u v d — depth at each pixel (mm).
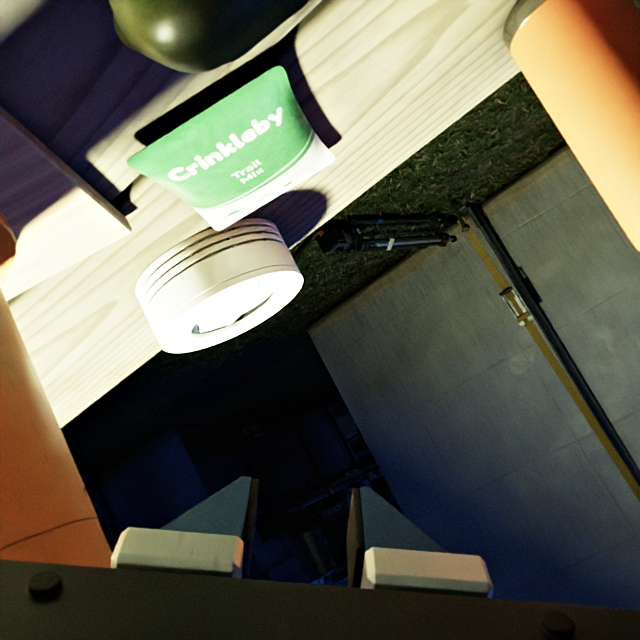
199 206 465
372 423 3900
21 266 432
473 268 3608
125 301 583
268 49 381
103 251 491
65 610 137
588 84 433
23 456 313
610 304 3306
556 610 150
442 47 466
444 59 481
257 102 395
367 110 493
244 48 273
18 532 296
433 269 3709
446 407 3695
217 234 541
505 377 3545
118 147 394
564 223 3393
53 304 526
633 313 3262
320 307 3918
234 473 6002
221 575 157
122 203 451
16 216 384
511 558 3555
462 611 147
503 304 3541
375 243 3122
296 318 3882
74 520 317
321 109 462
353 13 388
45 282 490
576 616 149
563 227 3396
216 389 4421
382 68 453
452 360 3673
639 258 3243
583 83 435
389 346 3838
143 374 3462
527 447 3505
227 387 4514
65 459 336
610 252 3300
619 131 425
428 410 3742
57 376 660
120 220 442
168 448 4593
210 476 5773
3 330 344
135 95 362
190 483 4516
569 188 3378
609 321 3309
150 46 260
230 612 140
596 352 3341
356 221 2900
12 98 323
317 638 136
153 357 3306
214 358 3808
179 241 533
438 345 3706
